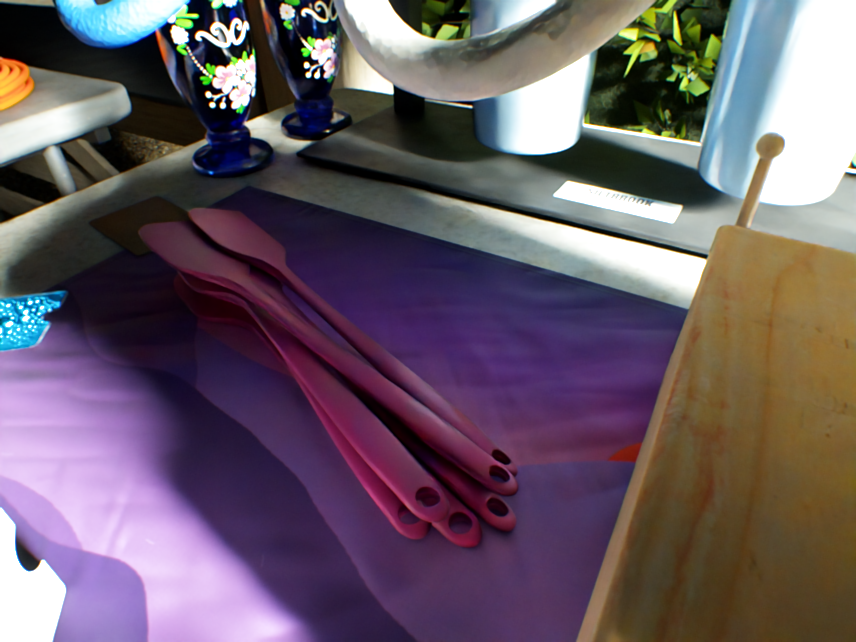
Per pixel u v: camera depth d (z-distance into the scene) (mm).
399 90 594
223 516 238
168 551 225
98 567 221
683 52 677
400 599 208
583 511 234
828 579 117
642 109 795
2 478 256
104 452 267
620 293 355
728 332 179
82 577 218
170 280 383
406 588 211
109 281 384
